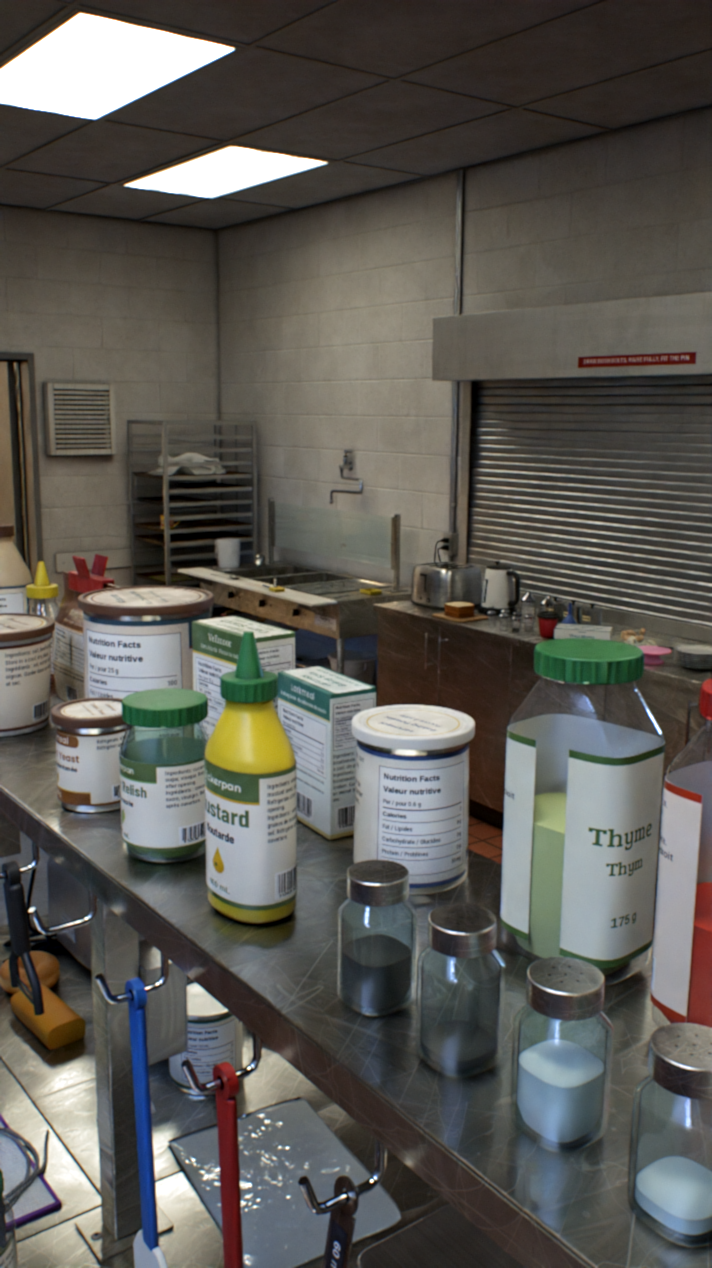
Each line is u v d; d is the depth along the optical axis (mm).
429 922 591
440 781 802
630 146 4669
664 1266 462
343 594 5909
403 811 802
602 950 677
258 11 3353
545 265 5123
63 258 6866
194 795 862
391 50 3702
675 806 606
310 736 925
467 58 3778
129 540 7429
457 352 5283
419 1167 557
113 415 7133
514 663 4660
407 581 6197
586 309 4620
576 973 537
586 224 4903
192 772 857
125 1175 1234
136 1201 1248
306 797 942
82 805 971
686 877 604
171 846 860
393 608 5277
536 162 5100
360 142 4975
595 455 4972
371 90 4152
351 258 6293
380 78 4001
